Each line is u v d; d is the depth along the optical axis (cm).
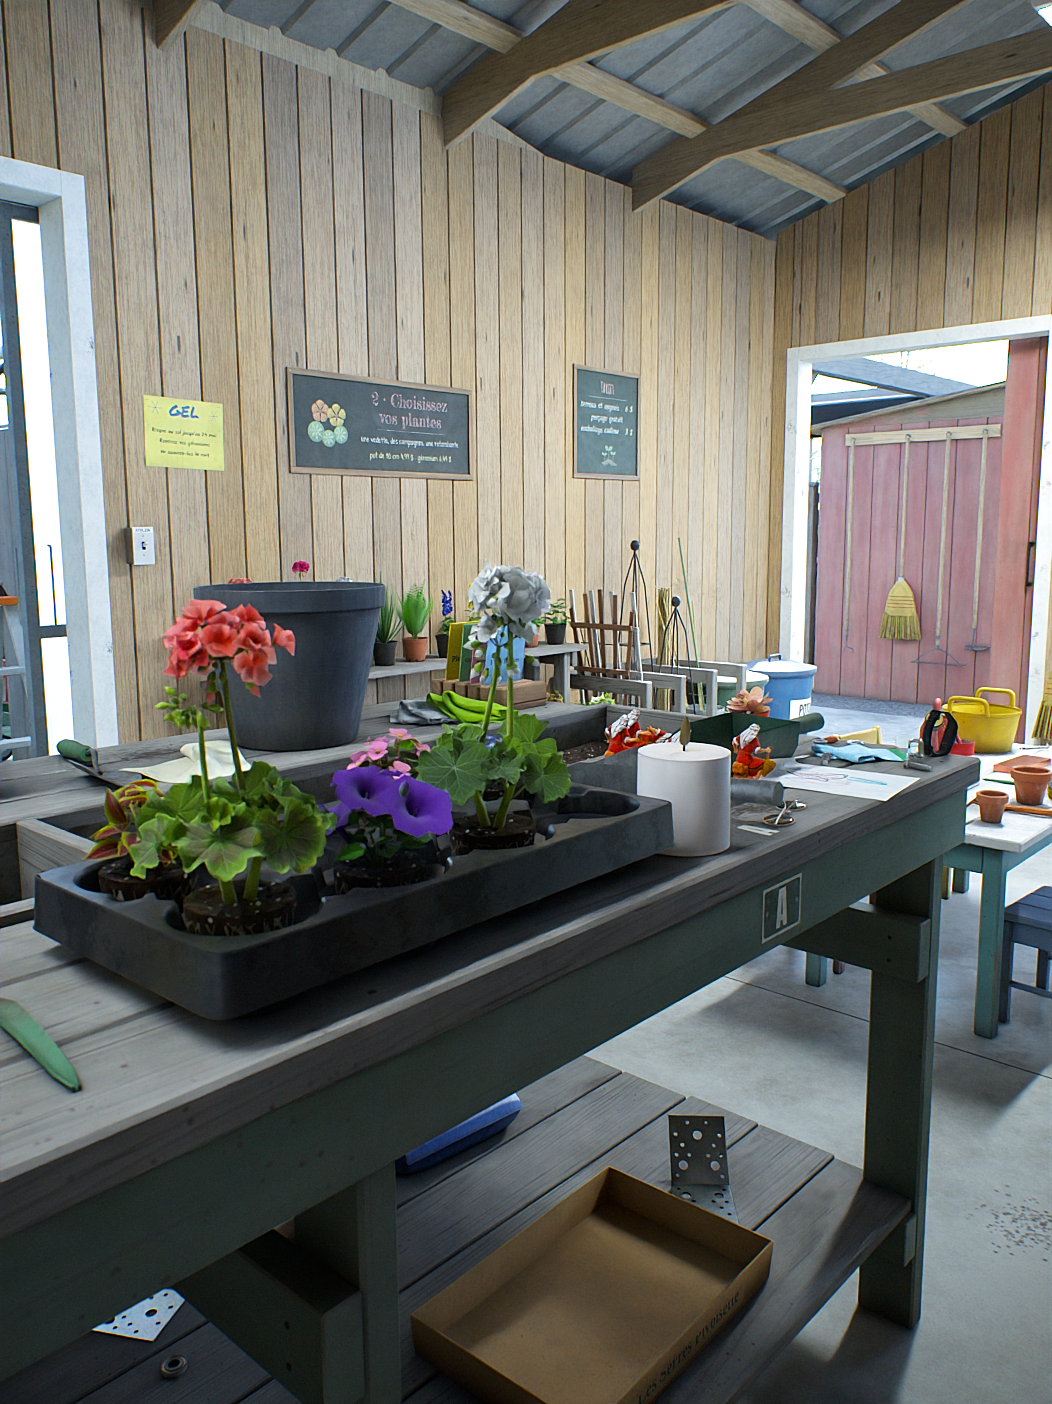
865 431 775.3
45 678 343.7
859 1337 168.3
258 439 370.8
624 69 426.4
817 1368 162.1
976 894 370.7
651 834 106.2
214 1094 67.3
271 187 365.6
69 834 119.3
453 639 212.8
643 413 527.4
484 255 440.4
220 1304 89.7
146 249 335.4
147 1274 66.4
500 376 453.4
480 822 99.1
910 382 949.9
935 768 153.8
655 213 520.1
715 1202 166.2
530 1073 91.8
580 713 198.9
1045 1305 174.9
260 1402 128.9
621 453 517.1
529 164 454.6
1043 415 534.7
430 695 202.0
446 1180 172.7
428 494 429.9
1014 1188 205.9
